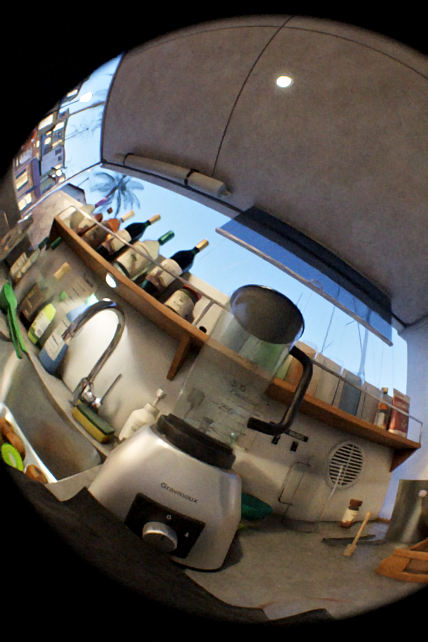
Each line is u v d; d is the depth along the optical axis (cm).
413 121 31.1
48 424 14.2
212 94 45.4
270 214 96.8
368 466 48.9
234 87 41.4
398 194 62.2
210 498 12.0
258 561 10.7
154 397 39.1
